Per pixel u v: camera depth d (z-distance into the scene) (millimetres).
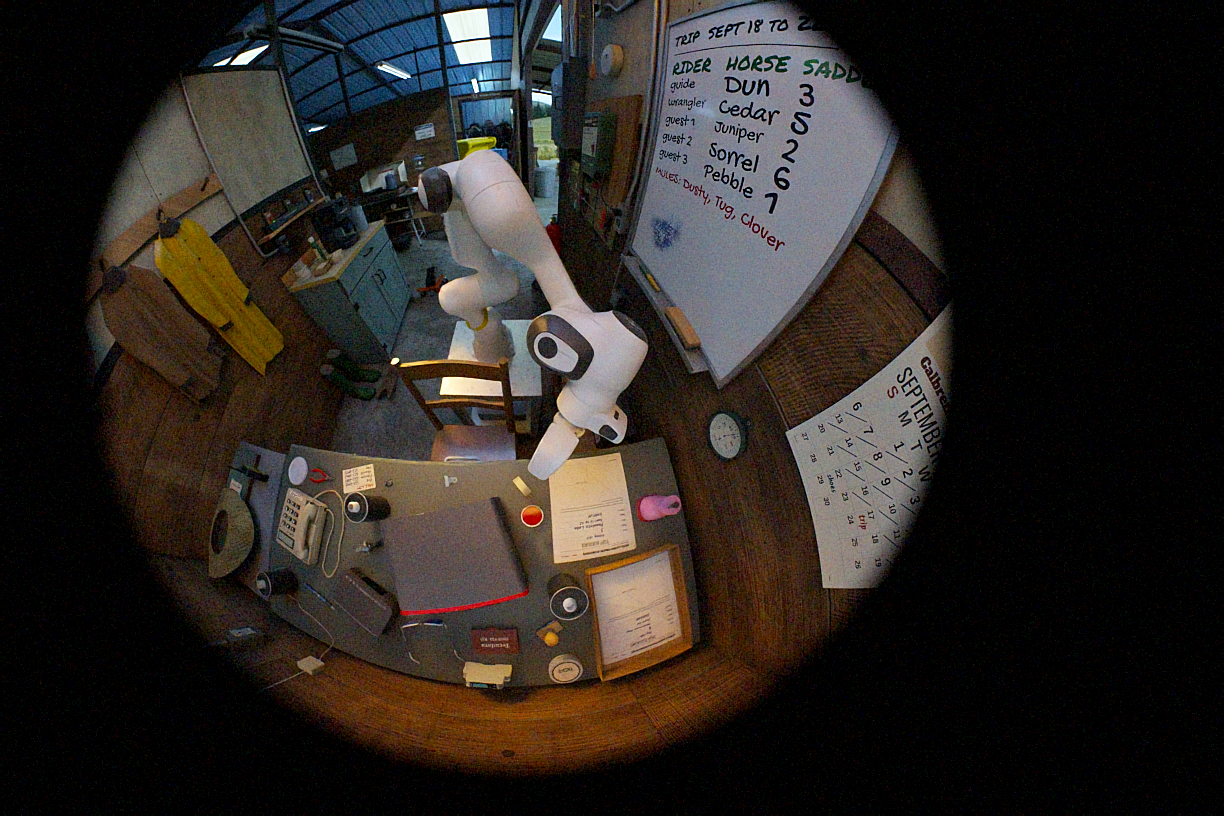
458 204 411
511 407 778
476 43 2746
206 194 333
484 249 569
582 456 585
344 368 1444
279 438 852
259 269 782
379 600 285
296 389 1060
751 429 300
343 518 450
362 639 219
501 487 543
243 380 677
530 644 264
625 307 879
